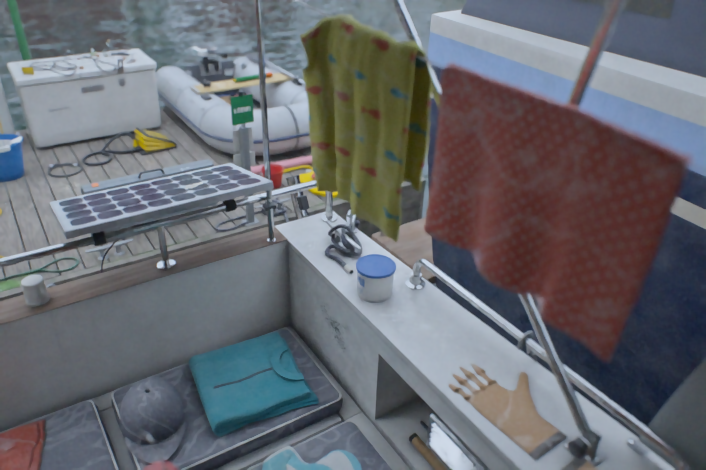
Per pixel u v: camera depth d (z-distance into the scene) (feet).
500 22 7.513
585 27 6.512
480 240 3.375
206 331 6.440
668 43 5.791
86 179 13.532
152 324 6.022
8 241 11.210
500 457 4.165
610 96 5.924
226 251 6.222
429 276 10.620
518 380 4.715
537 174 2.895
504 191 3.061
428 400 4.804
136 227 5.603
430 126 8.818
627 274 2.604
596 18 6.372
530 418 4.367
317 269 6.000
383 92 3.788
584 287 2.800
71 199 5.745
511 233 3.095
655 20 5.840
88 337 5.693
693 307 5.863
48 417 5.544
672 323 6.169
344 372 6.101
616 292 2.675
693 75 5.653
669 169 2.334
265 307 6.746
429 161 9.198
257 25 5.251
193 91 15.691
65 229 4.874
